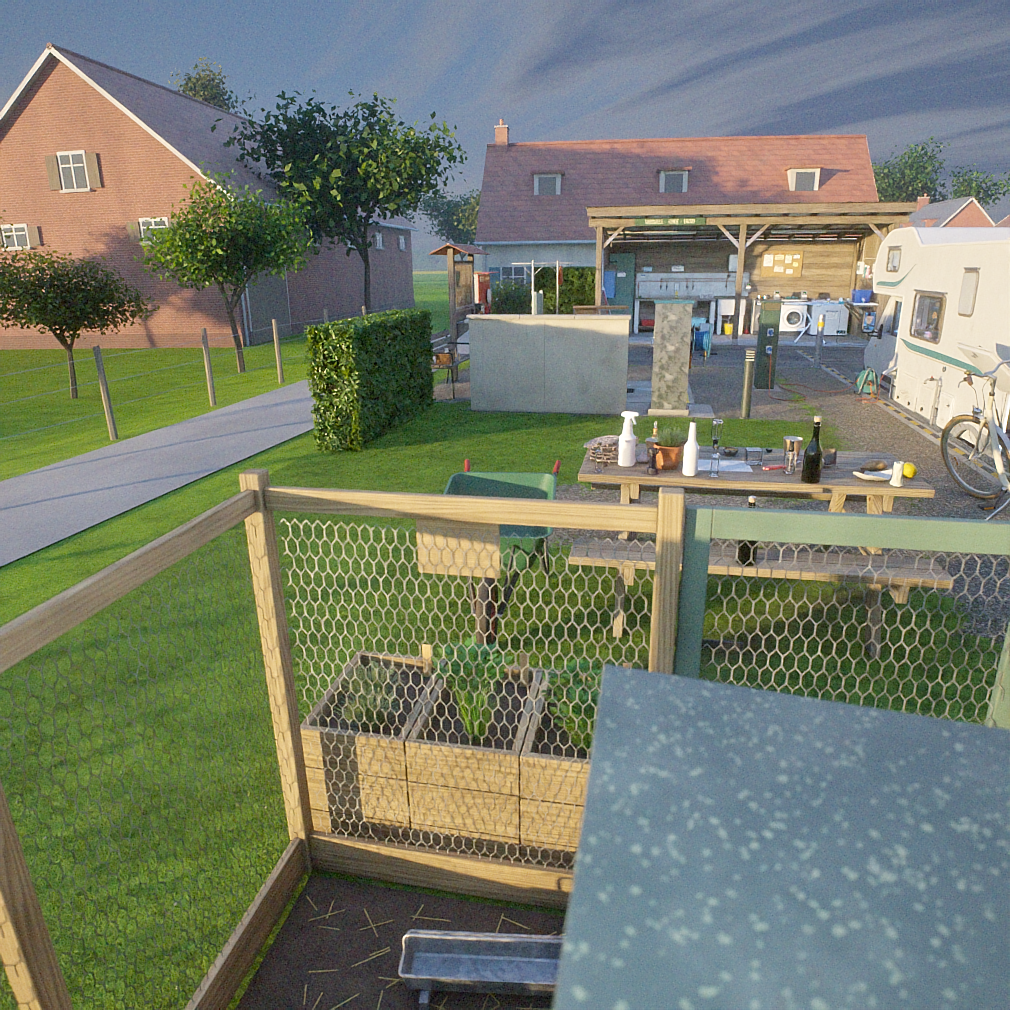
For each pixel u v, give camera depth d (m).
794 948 0.521
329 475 6.428
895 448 7.085
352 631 3.683
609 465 3.839
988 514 5.216
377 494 1.765
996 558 4.443
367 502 1.777
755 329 17.932
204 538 1.615
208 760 2.720
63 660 3.426
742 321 17.987
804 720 0.795
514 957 1.878
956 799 0.686
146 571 1.428
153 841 2.327
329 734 2.160
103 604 1.315
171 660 3.402
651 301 18.813
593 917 0.537
